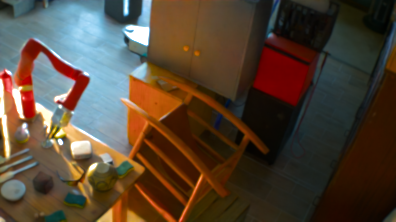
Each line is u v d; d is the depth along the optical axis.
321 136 3.897
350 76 4.747
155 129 2.605
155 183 3.346
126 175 2.397
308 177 3.485
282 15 2.994
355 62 5.006
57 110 2.197
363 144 2.304
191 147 2.844
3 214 2.573
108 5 5.250
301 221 3.125
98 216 2.168
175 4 2.913
